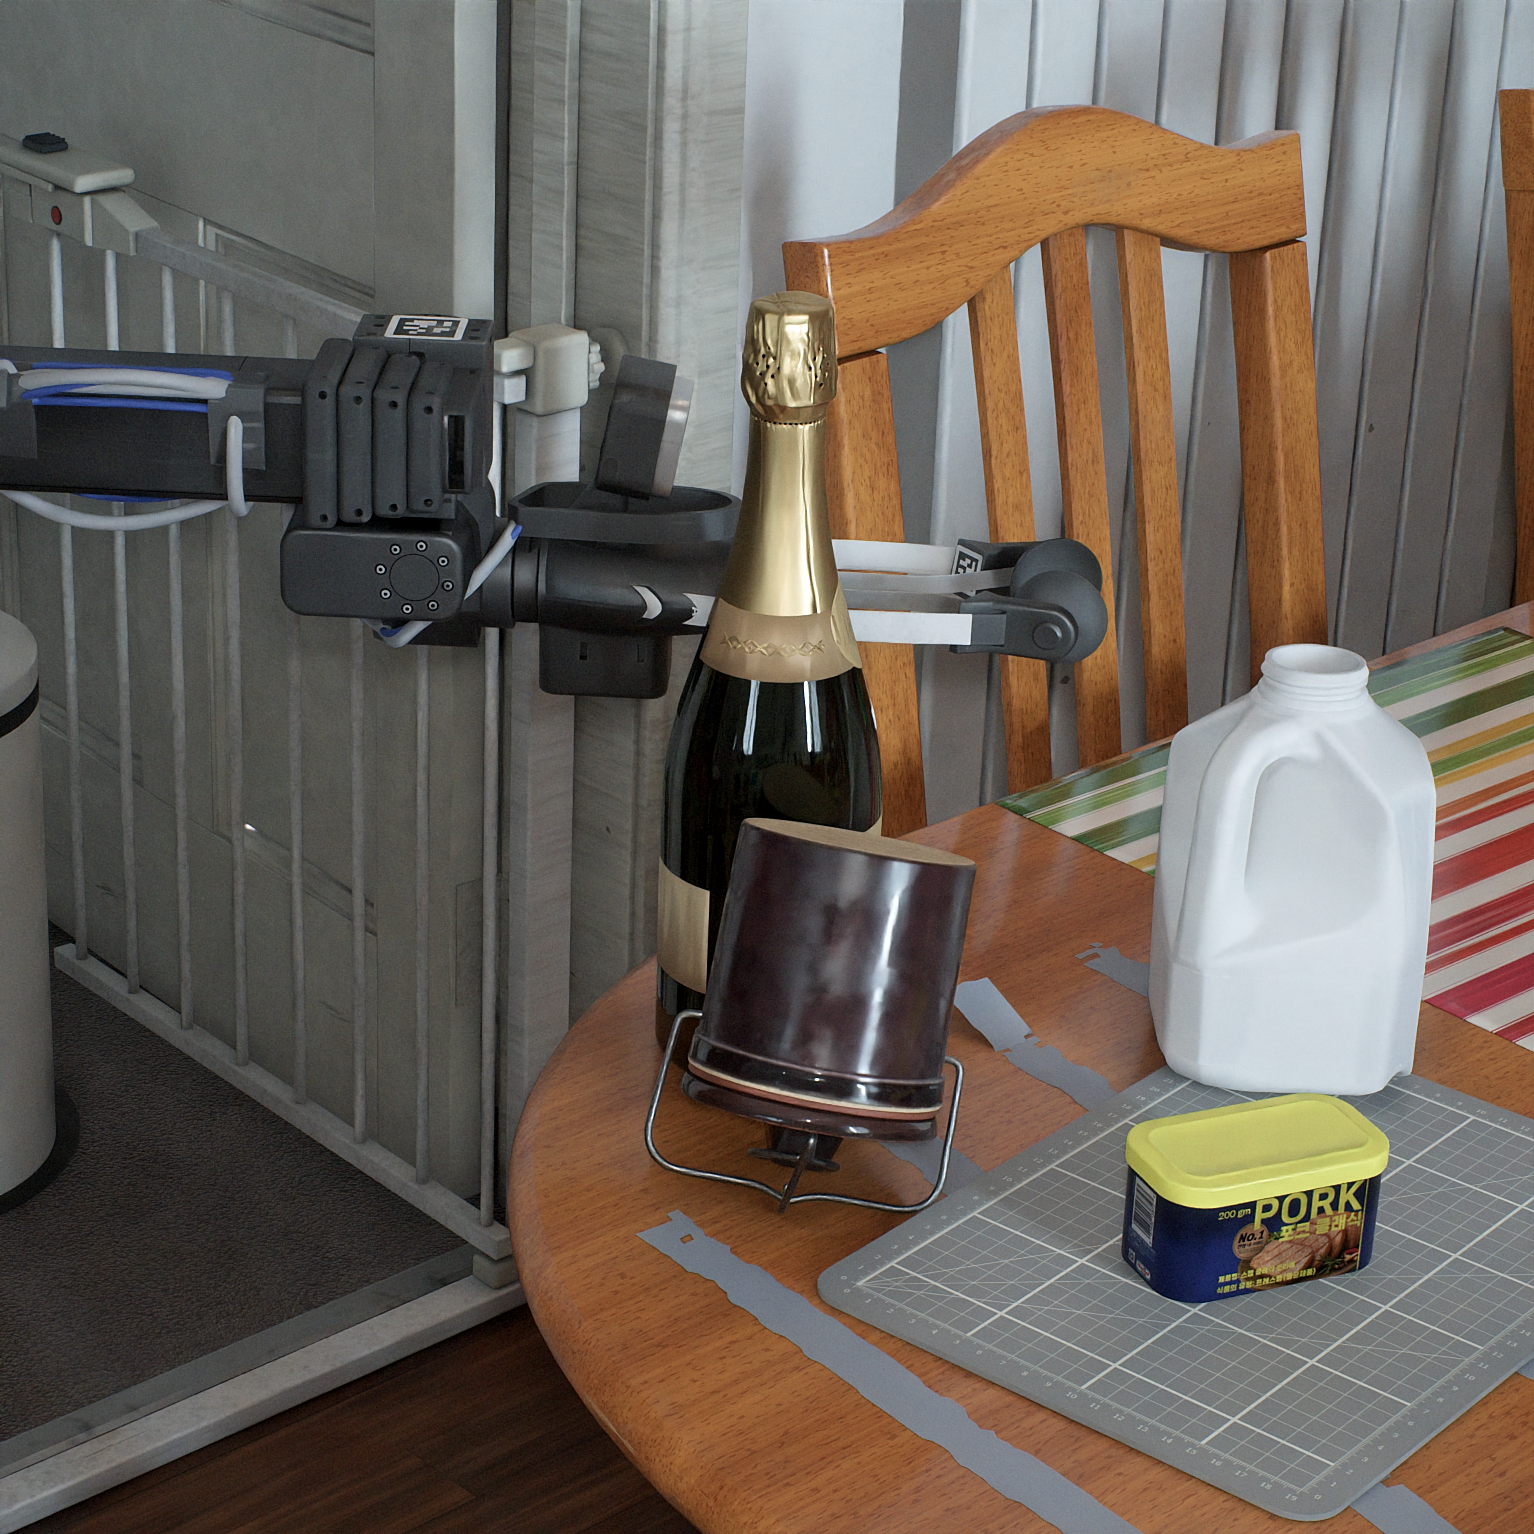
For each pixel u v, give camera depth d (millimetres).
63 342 2867
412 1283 2740
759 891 1359
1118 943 1616
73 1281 2729
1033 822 1732
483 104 2509
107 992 3043
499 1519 2474
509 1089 2671
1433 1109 1480
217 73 2720
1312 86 2761
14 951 2752
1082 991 1571
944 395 2585
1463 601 3131
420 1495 2496
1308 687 1451
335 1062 2920
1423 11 2829
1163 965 1491
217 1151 2916
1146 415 1969
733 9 2412
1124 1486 1233
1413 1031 1478
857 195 2577
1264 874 1470
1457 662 1940
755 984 1356
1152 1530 1211
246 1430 2559
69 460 1401
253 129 2699
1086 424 1935
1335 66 2773
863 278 1793
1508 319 3044
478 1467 2529
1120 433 2731
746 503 1413
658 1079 1387
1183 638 2017
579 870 2674
